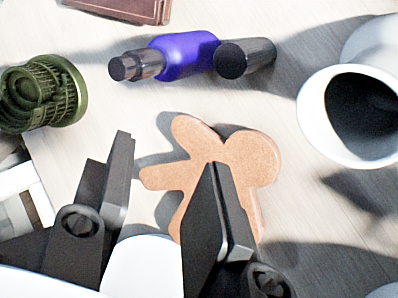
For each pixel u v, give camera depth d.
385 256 0.248
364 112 0.183
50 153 0.468
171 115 0.347
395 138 0.136
